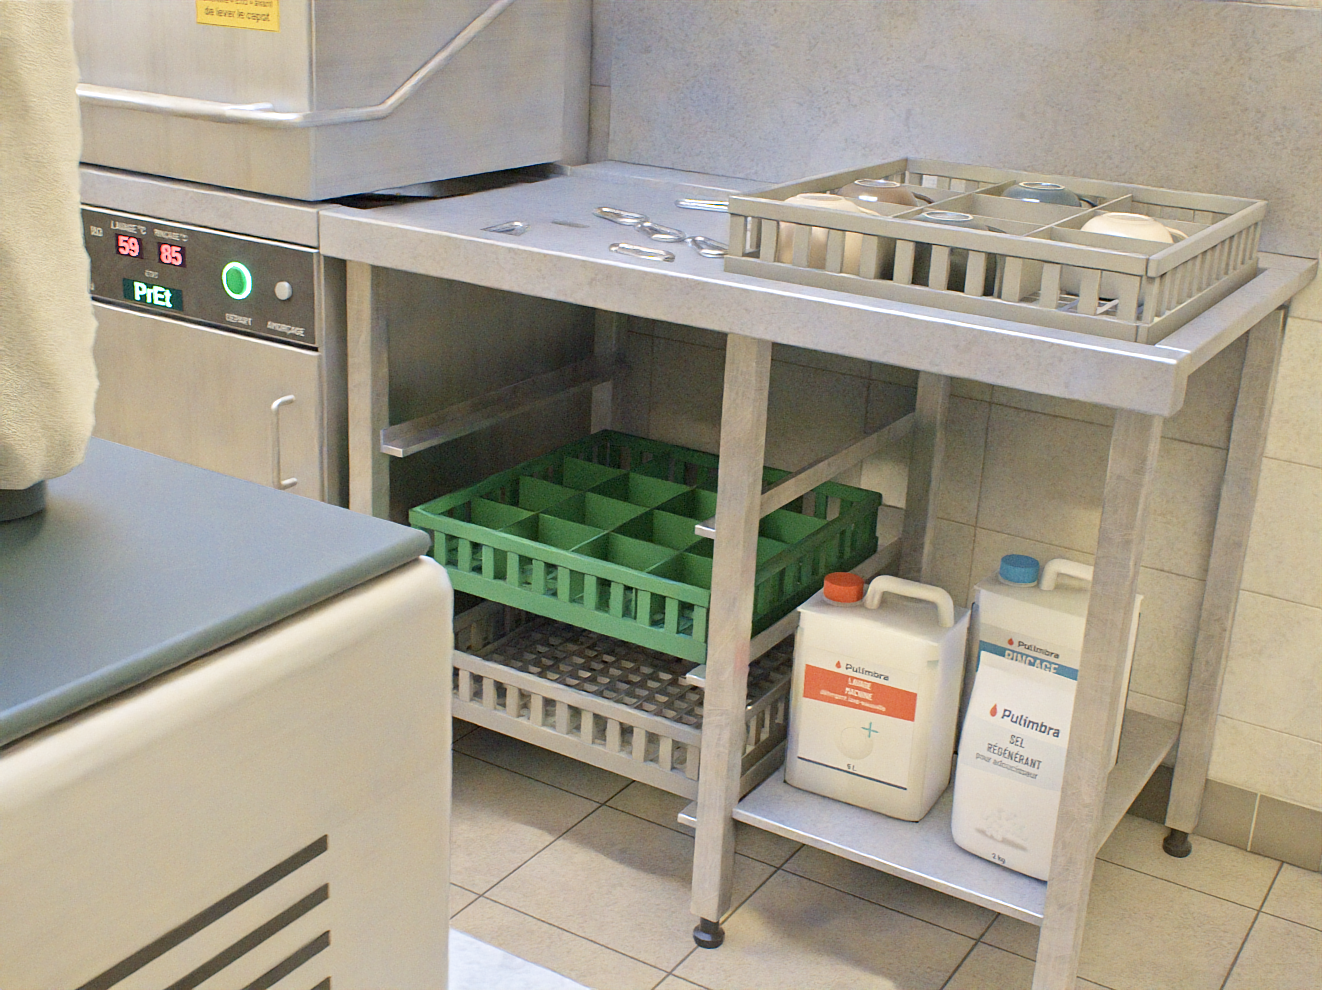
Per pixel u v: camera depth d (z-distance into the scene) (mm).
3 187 441
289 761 450
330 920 481
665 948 2146
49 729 387
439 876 526
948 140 2391
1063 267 1886
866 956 2152
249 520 496
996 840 1980
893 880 2327
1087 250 1695
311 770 459
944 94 2376
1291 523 2300
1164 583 2418
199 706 417
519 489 2506
